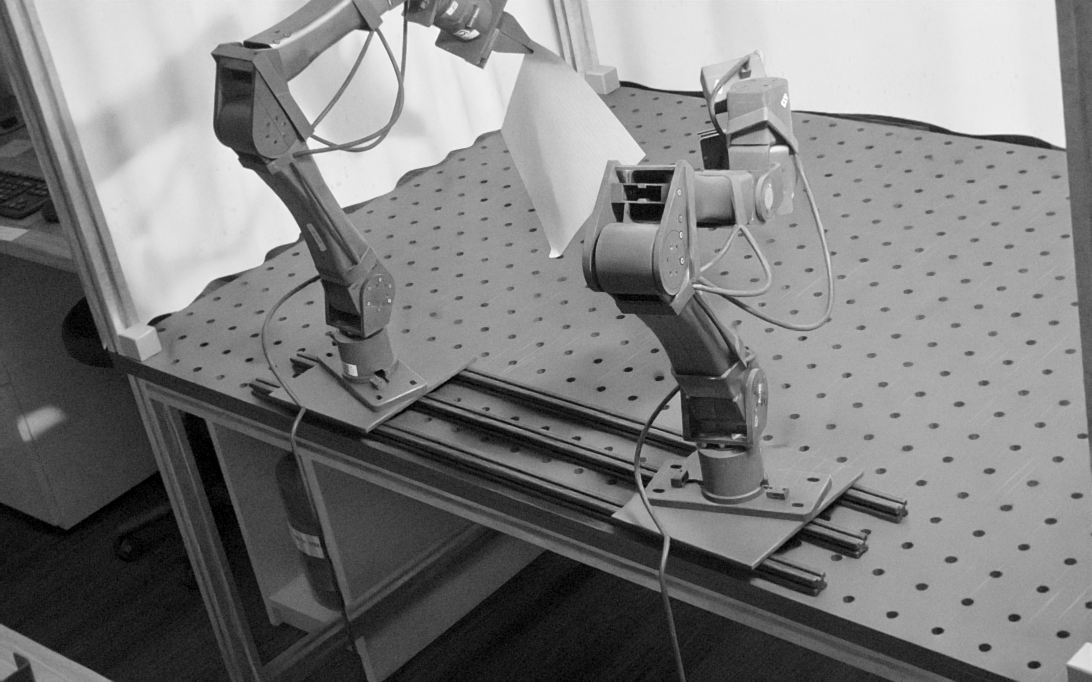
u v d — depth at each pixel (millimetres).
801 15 2890
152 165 2696
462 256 2737
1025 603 1802
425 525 3274
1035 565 1850
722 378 1891
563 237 2637
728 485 1972
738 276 2514
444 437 2290
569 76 2472
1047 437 2041
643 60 3170
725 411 1945
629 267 1734
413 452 2268
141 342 2626
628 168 1786
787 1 2891
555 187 2599
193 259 2788
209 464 3721
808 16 2883
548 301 2557
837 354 2284
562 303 2552
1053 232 2453
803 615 1879
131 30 2646
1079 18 1359
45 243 3313
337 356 2452
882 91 2876
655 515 1963
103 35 2593
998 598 1816
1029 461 2008
